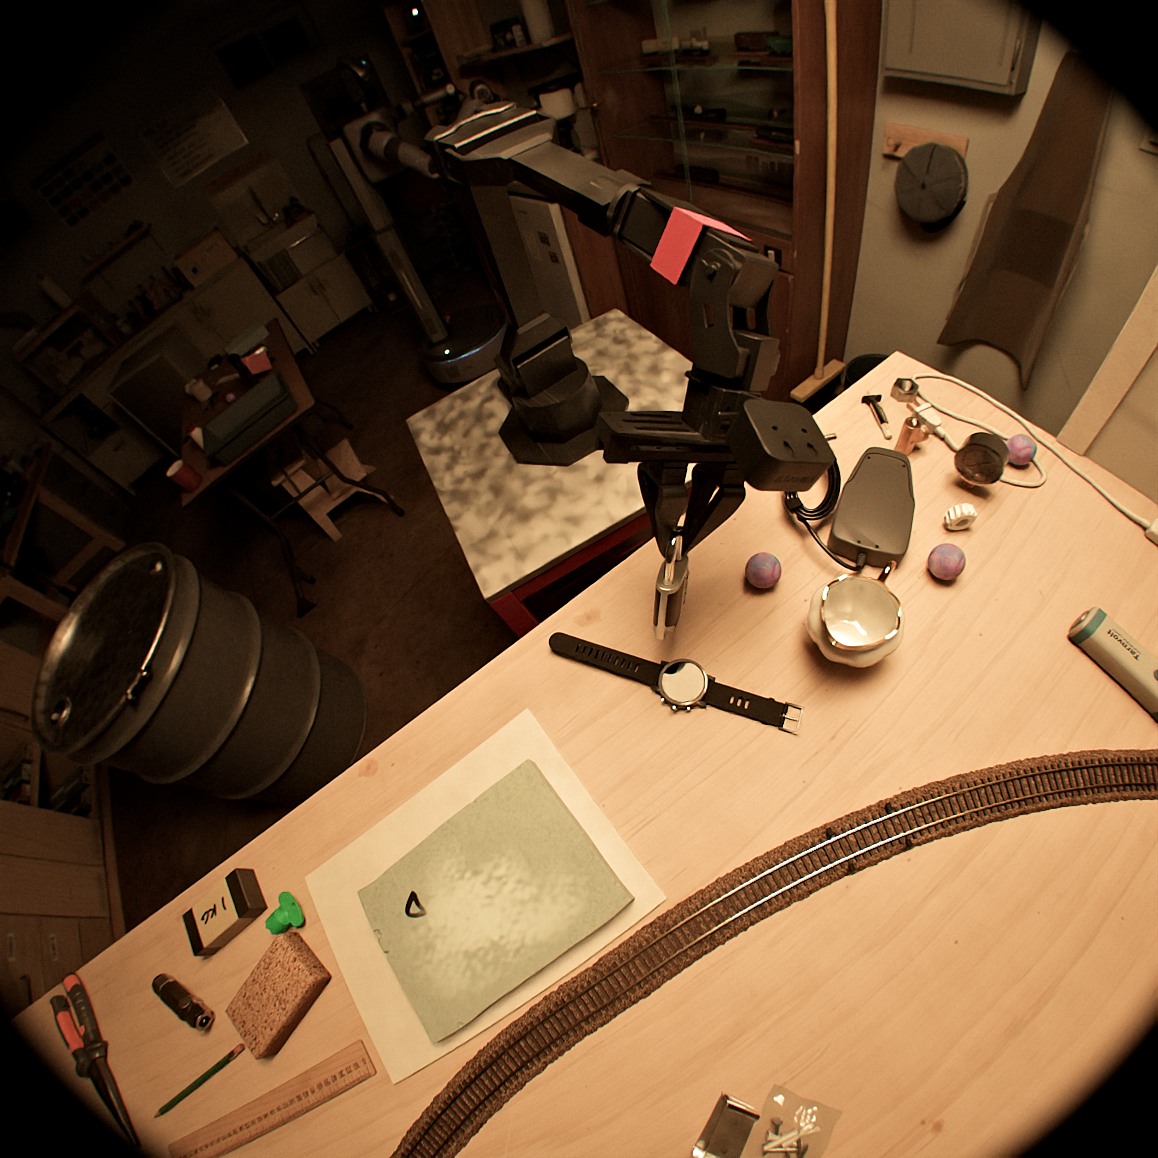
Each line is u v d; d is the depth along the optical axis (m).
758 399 0.270
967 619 0.409
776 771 0.393
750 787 0.392
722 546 0.518
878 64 0.938
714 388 0.293
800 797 0.377
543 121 0.361
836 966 0.305
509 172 0.357
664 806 0.401
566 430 0.718
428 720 0.498
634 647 0.484
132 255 2.673
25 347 2.293
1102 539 0.403
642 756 0.428
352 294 3.376
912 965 0.290
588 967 0.347
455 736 0.481
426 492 2.263
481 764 0.455
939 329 1.373
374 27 2.552
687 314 1.874
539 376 0.677
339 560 2.184
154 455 3.189
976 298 1.131
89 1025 0.367
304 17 2.346
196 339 2.905
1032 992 0.252
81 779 1.720
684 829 0.388
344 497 2.137
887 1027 0.272
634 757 0.429
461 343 2.420
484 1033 0.334
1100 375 0.384
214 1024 0.369
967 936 0.288
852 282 1.515
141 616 1.069
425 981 0.346
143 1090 0.336
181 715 1.046
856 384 0.590
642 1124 0.276
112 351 2.661
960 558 0.408
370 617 1.960
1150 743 0.305
